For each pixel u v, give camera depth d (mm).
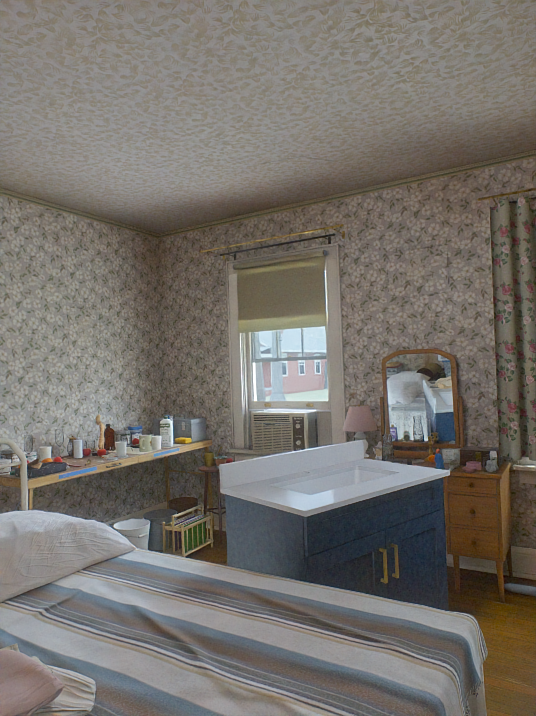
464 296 3557
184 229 4832
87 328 4237
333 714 1126
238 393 4500
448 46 2212
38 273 3875
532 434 3083
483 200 3493
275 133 2969
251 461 2443
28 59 2191
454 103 2702
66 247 4097
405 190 3765
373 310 3891
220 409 4623
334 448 2800
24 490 2603
